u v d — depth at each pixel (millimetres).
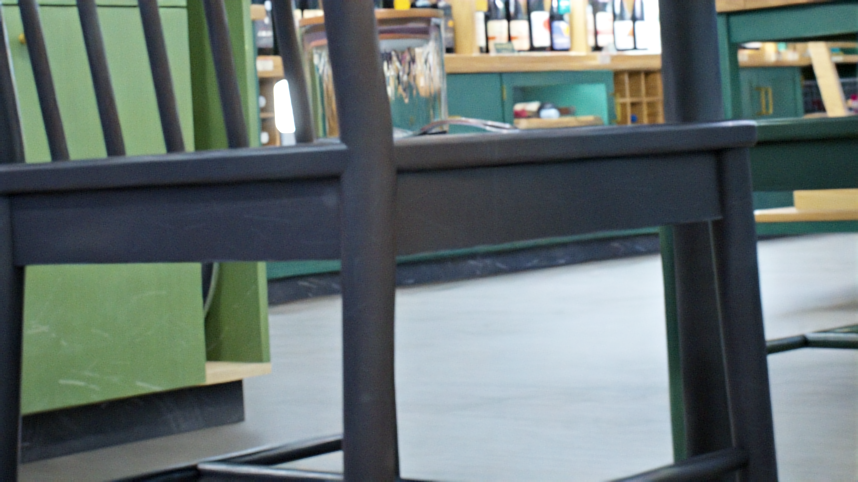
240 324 3521
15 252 1498
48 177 1455
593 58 7484
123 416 3317
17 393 1494
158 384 3286
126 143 3280
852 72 9227
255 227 1330
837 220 5262
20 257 1494
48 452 3205
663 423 3163
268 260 1323
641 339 4479
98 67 1433
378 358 1244
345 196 1261
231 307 3536
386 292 1252
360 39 1258
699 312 1838
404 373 4089
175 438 3342
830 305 5045
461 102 6930
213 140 3569
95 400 3192
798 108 8455
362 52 1258
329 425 3378
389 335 1250
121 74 3285
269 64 6270
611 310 5273
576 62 7410
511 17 7433
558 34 7604
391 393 1249
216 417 3460
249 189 1334
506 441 3072
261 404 3726
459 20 7211
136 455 3176
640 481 1439
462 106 6932
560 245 7361
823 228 5290
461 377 3956
